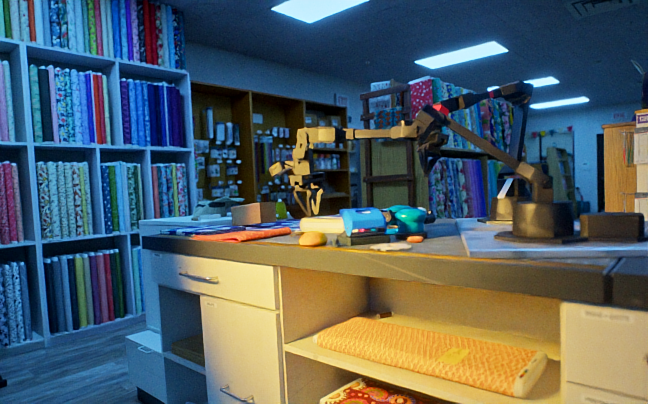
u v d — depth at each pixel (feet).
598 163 35.447
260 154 17.774
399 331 3.955
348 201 20.397
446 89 12.166
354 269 3.356
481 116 14.472
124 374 8.634
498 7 14.299
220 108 16.301
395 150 11.302
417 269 2.988
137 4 12.173
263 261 4.072
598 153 35.393
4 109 9.803
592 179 35.679
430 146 4.128
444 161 12.041
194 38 15.861
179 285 5.281
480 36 17.104
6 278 9.840
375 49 18.226
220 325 4.756
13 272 9.982
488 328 4.272
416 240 3.732
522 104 4.659
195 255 4.987
